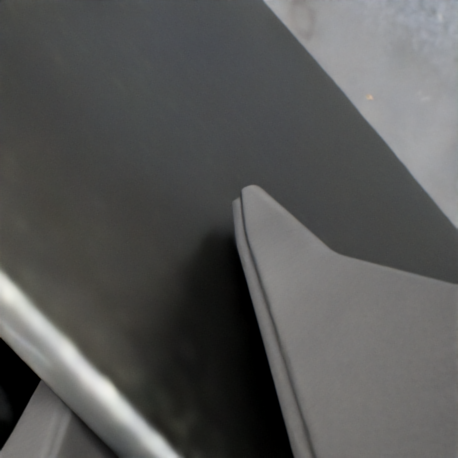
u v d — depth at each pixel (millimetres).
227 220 94
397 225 155
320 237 114
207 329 79
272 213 79
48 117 80
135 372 69
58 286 68
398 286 53
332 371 50
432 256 162
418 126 219
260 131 123
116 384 67
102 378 66
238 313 84
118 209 79
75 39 94
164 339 74
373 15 210
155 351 72
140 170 86
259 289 68
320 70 206
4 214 68
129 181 83
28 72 82
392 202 165
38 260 68
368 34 213
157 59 108
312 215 117
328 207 126
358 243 126
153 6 121
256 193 87
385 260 132
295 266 66
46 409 73
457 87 211
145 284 76
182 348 75
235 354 80
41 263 68
